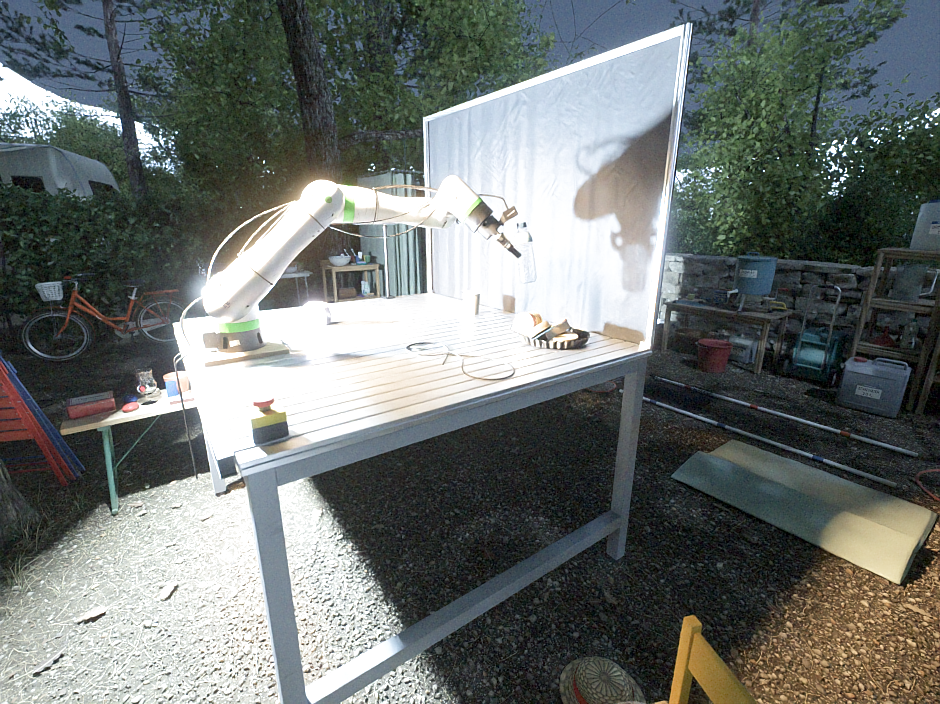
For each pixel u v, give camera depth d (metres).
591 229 1.658
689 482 2.249
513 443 2.701
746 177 5.685
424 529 1.958
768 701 1.256
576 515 2.037
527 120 1.838
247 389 1.158
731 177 5.878
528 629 1.478
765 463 2.450
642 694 1.262
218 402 1.076
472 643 1.431
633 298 1.565
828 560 1.776
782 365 3.780
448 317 2.012
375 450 0.976
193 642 1.429
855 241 4.374
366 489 2.233
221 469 0.840
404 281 5.314
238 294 1.229
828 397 3.380
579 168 1.661
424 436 1.047
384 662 1.137
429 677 1.324
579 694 1.224
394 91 6.694
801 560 1.777
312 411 1.024
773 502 2.030
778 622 1.504
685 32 1.260
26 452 2.599
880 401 3.039
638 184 1.478
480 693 1.274
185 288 5.110
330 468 0.922
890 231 4.007
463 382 1.215
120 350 4.620
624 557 1.792
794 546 1.850
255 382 1.215
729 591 1.628
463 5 6.111
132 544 1.865
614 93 1.497
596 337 1.662
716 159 5.455
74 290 4.150
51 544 1.865
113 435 2.800
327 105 4.979
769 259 3.754
